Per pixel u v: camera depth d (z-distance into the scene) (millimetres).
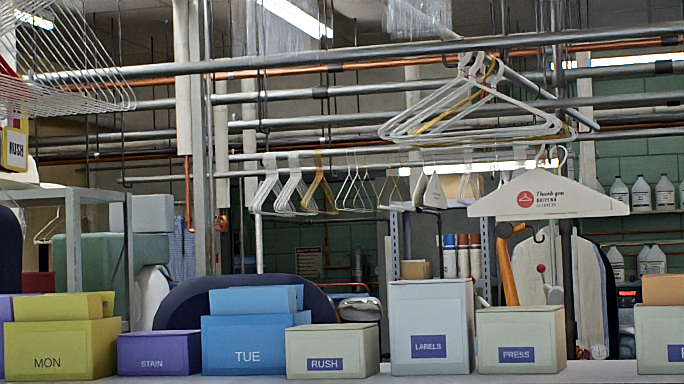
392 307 792
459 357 781
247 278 2260
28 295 931
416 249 7635
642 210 9336
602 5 6707
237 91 8125
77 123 8145
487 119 6327
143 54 7714
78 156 6374
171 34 7081
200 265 4335
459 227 7528
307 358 784
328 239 10141
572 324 3983
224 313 842
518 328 771
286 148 6266
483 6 6609
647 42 4322
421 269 6357
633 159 9561
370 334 794
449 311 784
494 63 2983
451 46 2445
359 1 6369
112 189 8335
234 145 6147
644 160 9538
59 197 3577
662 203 9301
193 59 4379
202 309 2253
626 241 9548
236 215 10424
